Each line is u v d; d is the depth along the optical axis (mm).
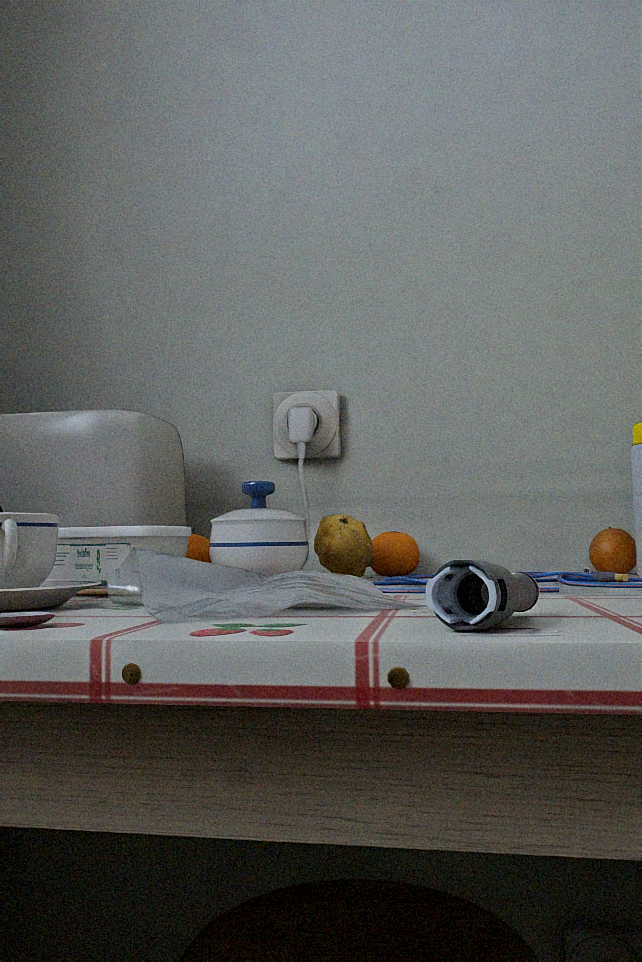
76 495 754
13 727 375
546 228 896
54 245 1010
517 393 887
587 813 325
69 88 1025
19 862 951
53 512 756
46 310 1005
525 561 870
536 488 875
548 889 838
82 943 928
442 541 889
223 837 352
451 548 886
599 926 824
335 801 344
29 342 1006
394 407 912
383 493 906
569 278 887
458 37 933
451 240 915
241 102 978
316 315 938
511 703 293
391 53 947
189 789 356
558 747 329
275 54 975
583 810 325
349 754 344
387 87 945
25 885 947
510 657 295
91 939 927
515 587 344
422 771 338
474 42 929
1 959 945
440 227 919
